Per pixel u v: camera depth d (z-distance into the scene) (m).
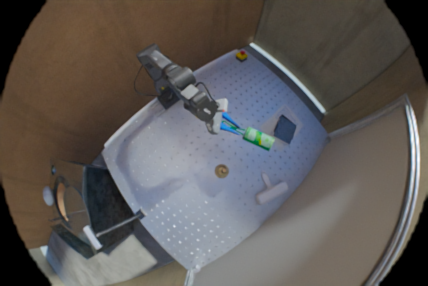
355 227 0.187
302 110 0.868
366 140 0.392
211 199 0.717
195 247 0.638
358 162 0.377
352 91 1.085
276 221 0.604
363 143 0.407
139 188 0.715
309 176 0.712
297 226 0.444
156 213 0.683
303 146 0.802
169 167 0.753
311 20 0.912
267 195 0.666
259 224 0.682
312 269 0.195
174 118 0.825
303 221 0.441
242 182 0.743
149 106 0.811
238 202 0.715
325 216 0.354
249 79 0.912
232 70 0.928
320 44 1.082
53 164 0.607
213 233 0.666
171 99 0.807
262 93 0.886
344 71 1.032
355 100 0.969
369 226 0.136
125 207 1.128
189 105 0.341
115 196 0.996
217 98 0.865
